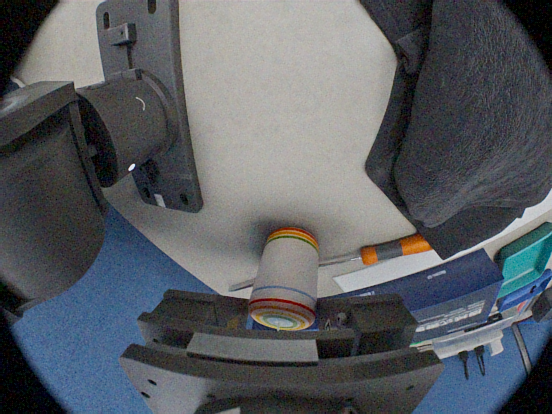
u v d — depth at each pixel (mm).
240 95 120
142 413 146
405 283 202
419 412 331
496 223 114
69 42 94
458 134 72
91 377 127
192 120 135
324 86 109
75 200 55
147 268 255
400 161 105
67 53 100
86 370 127
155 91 107
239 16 89
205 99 124
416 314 176
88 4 76
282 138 134
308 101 116
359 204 157
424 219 118
